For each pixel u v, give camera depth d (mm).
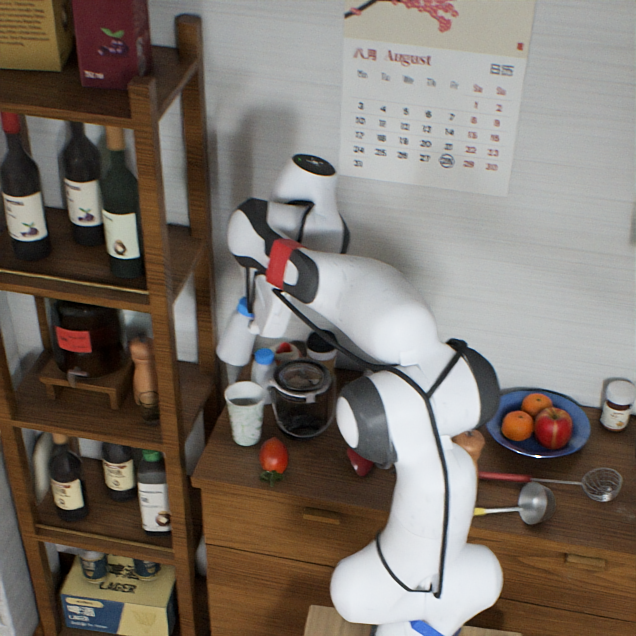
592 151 2120
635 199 2164
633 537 2220
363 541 2344
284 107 2195
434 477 1531
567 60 2020
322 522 2333
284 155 2263
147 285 2253
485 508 2266
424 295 2407
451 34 2029
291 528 2365
